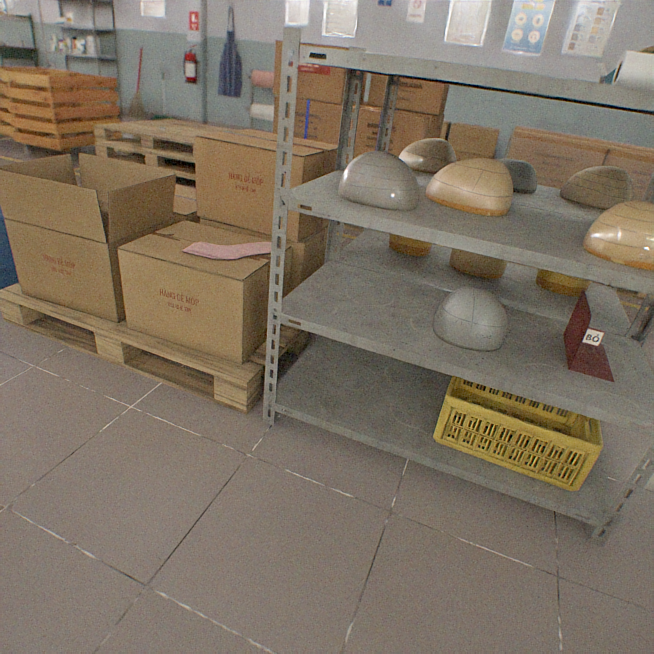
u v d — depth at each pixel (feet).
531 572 3.453
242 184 5.230
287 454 4.252
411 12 17.160
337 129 9.789
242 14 19.519
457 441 4.092
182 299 4.553
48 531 3.292
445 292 4.719
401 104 10.334
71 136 14.238
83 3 22.047
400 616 3.060
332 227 4.933
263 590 3.114
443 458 4.026
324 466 4.175
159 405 4.630
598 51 15.550
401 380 4.999
